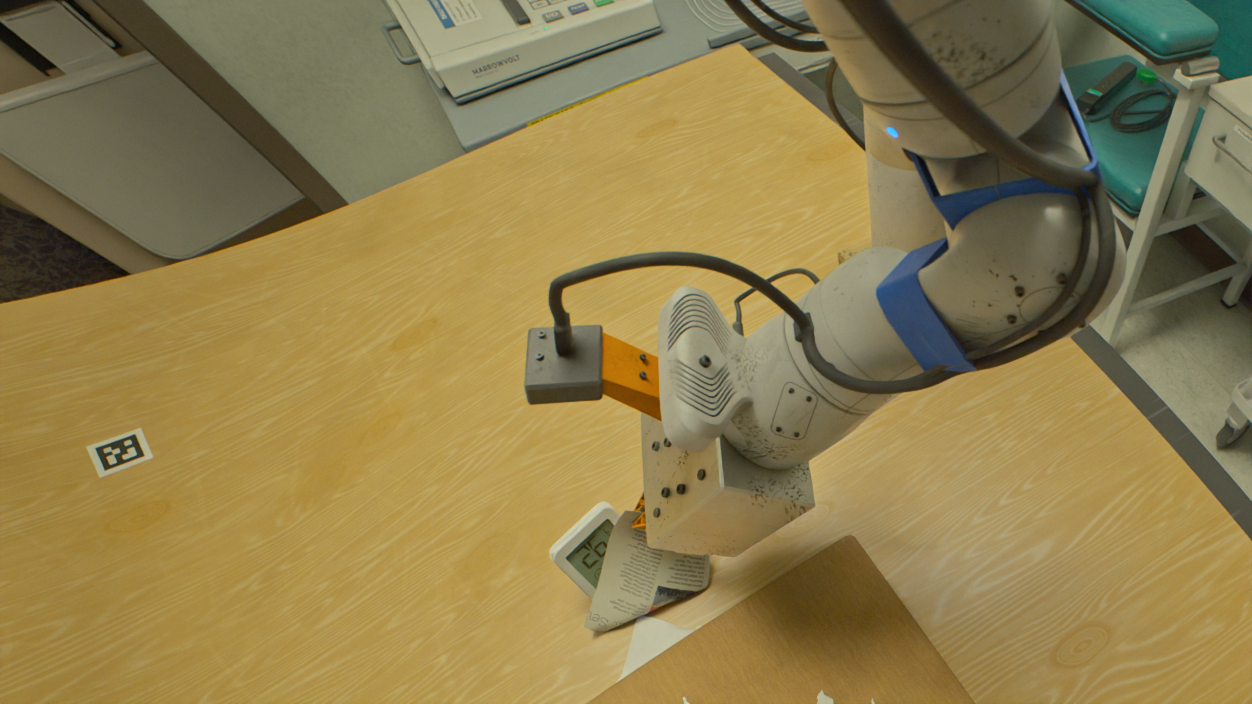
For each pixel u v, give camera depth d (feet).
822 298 0.964
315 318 1.997
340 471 1.810
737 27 2.950
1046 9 0.545
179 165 4.075
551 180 2.226
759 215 2.157
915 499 1.839
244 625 1.645
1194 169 3.576
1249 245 5.143
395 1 2.814
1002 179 0.765
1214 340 5.707
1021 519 1.835
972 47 0.523
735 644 1.688
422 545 1.745
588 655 1.676
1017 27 0.524
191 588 1.672
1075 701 1.698
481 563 1.736
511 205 2.181
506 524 1.774
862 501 1.831
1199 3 3.839
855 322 0.943
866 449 1.878
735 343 1.072
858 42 0.522
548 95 2.826
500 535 1.763
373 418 1.873
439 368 1.936
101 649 1.604
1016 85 0.575
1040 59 0.568
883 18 0.317
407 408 1.886
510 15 2.765
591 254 2.093
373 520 1.763
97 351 1.913
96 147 3.843
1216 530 1.856
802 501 1.257
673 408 0.974
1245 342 5.728
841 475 1.852
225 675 1.598
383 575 1.713
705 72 2.464
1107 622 1.762
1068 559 1.808
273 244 2.098
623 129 2.328
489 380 1.922
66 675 1.578
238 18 3.021
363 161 3.629
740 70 2.470
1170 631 1.763
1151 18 2.850
